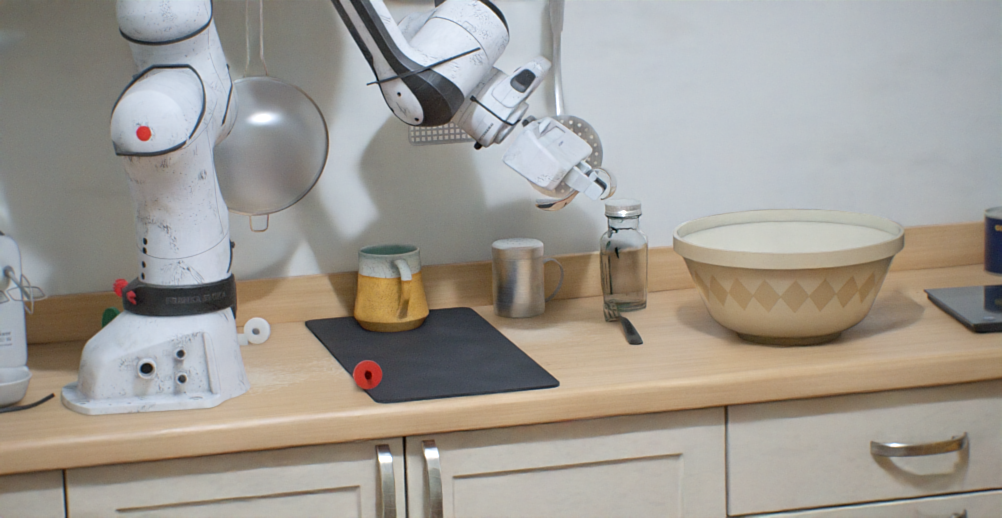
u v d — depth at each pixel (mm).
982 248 4044
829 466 3537
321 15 3761
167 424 3308
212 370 3387
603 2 3855
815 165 3976
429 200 3845
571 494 3463
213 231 3383
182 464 3328
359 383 3419
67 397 3404
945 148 4021
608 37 3866
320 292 3811
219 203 3384
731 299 3567
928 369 3524
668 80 3899
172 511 3341
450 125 3833
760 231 3769
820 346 3591
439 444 3403
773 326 3561
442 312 3822
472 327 3729
